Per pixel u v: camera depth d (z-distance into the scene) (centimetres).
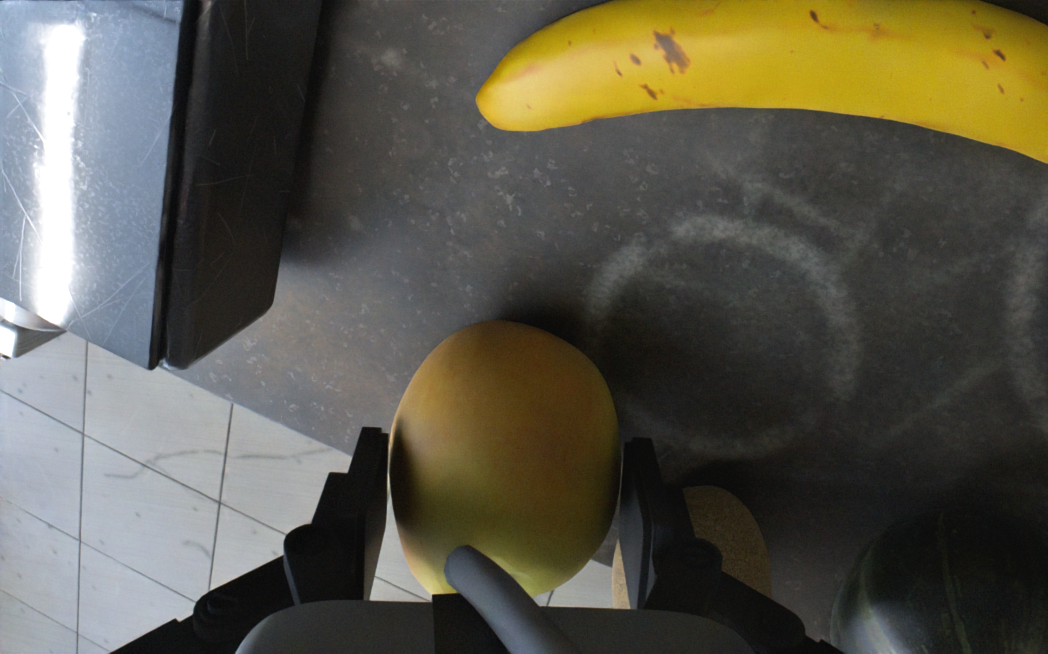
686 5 19.8
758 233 23.1
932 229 21.8
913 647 18.8
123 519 158.6
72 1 19.2
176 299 21.3
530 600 14.6
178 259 20.9
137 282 20.8
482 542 20.0
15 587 176.0
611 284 24.7
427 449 21.2
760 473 25.0
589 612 15.9
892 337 22.8
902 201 21.8
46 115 20.3
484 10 23.6
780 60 19.0
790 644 16.7
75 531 164.1
